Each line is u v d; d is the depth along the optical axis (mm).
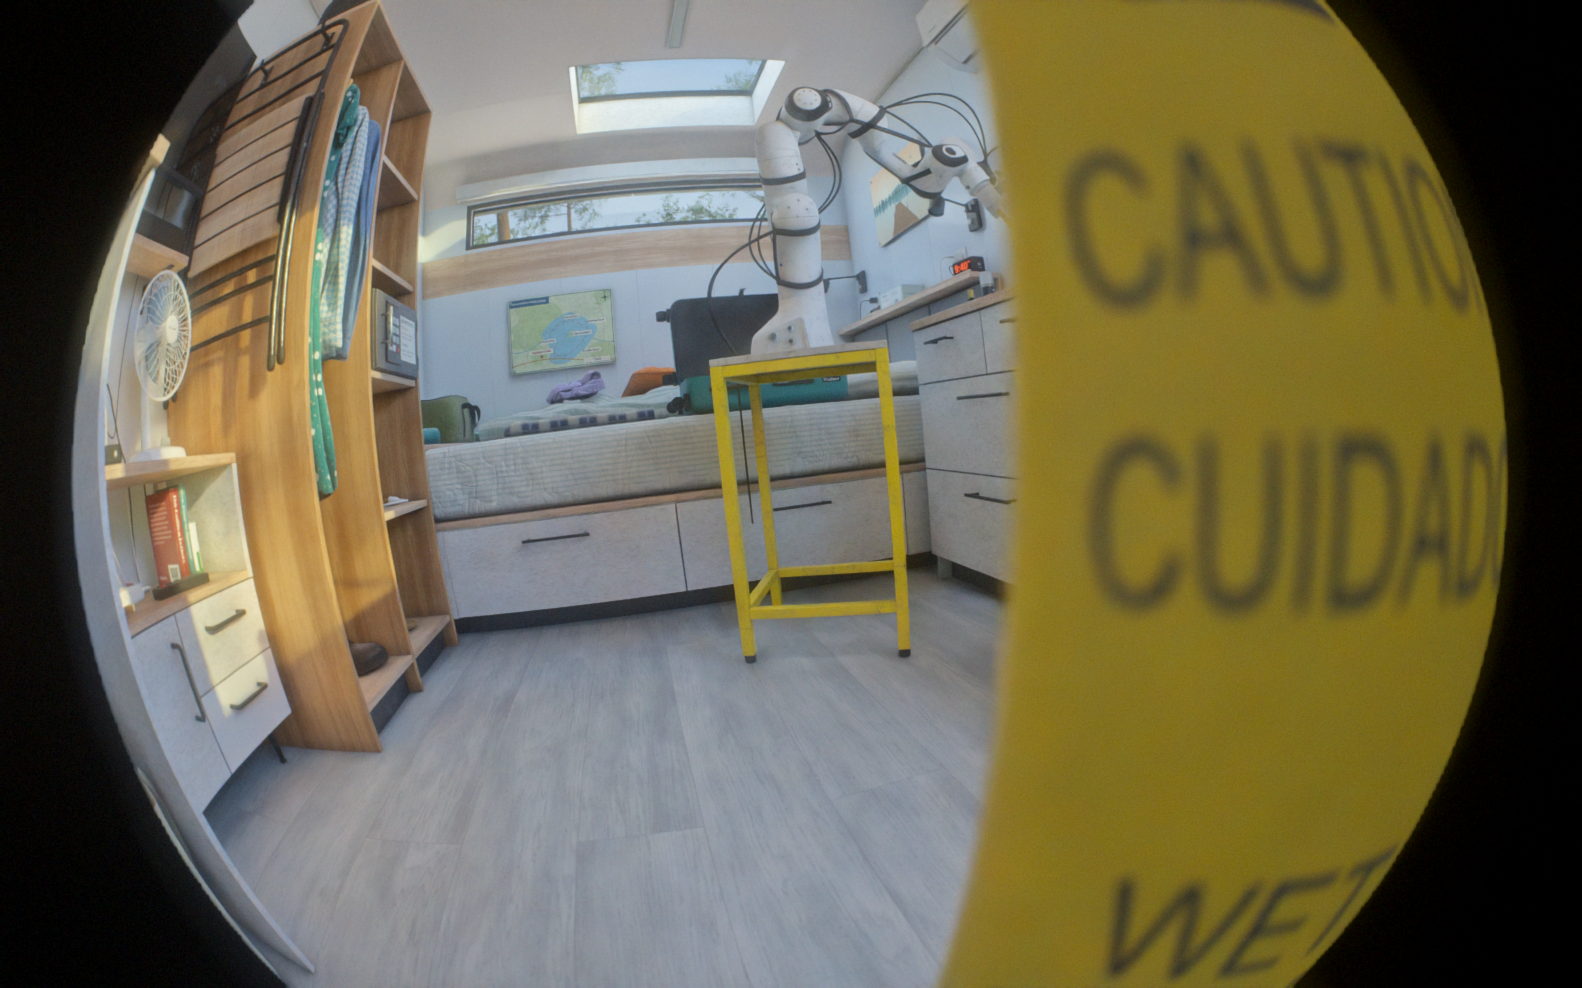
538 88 2018
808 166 3121
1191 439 73
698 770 874
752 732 994
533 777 842
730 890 582
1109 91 72
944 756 841
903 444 1886
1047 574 90
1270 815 60
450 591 1535
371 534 1120
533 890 557
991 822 100
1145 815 77
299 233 749
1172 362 74
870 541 1855
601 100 2544
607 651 1451
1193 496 73
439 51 1486
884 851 634
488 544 1559
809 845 664
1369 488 52
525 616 1671
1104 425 82
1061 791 88
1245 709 66
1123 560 81
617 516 1653
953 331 1531
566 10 1510
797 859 637
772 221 1311
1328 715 55
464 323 2721
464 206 2654
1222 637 70
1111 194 76
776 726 1010
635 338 2967
